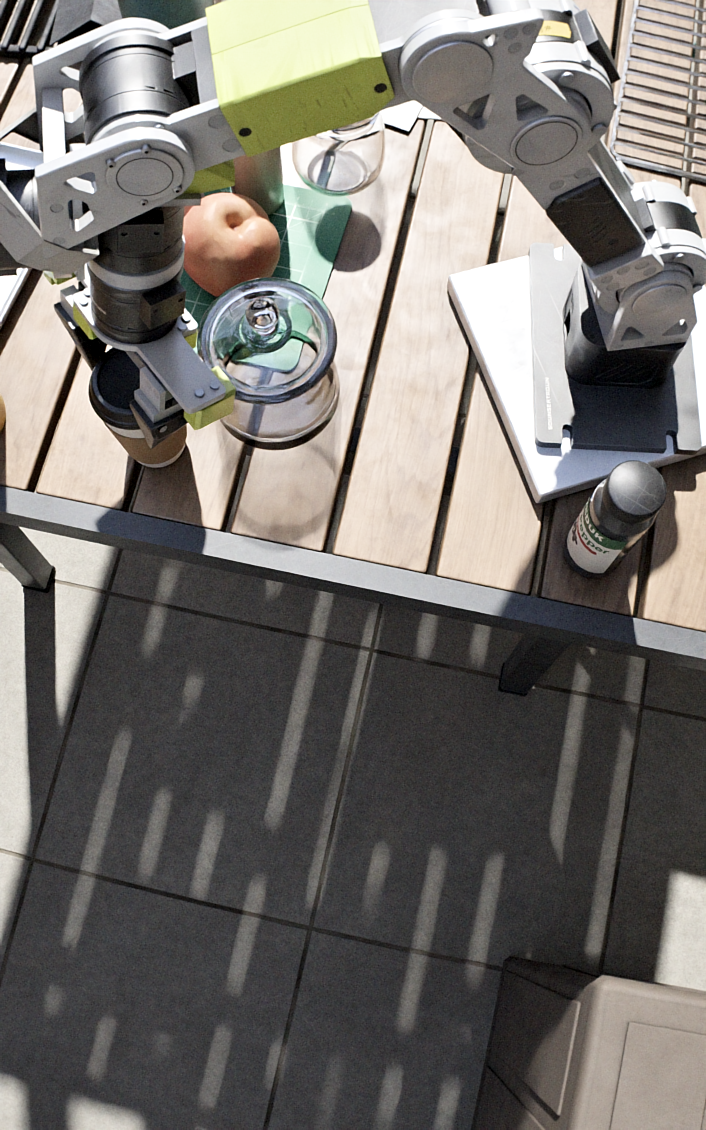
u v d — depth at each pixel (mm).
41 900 1352
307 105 445
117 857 1371
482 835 1380
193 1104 1269
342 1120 1263
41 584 1458
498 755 1415
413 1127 1259
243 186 799
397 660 1458
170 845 1377
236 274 759
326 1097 1272
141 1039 1295
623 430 749
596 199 546
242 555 747
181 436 736
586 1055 775
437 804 1394
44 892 1355
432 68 425
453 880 1361
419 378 793
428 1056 1288
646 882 1358
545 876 1362
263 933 1340
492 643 1466
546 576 742
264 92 434
